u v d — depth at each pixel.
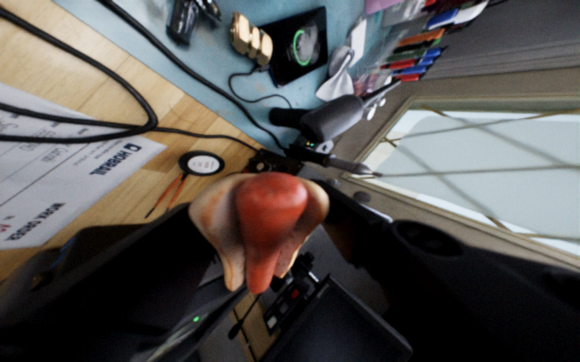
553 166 0.298
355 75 0.337
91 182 0.131
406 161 0.438
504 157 0.339
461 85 0.465
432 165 0.401
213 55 0.136
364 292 0.329
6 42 0.075
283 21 0.154
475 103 0.433
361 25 0.238
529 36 0.409
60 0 0.078
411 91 0.546
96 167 0.127
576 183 0.274
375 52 0.337
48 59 0.085
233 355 0.401
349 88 0.294
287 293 0.161
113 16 0.090
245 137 0.222
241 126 0.204
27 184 0.107
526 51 0.385
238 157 0.237
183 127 0.156
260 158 0.243
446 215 0.333
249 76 0.170
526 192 0.298
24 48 0.079
